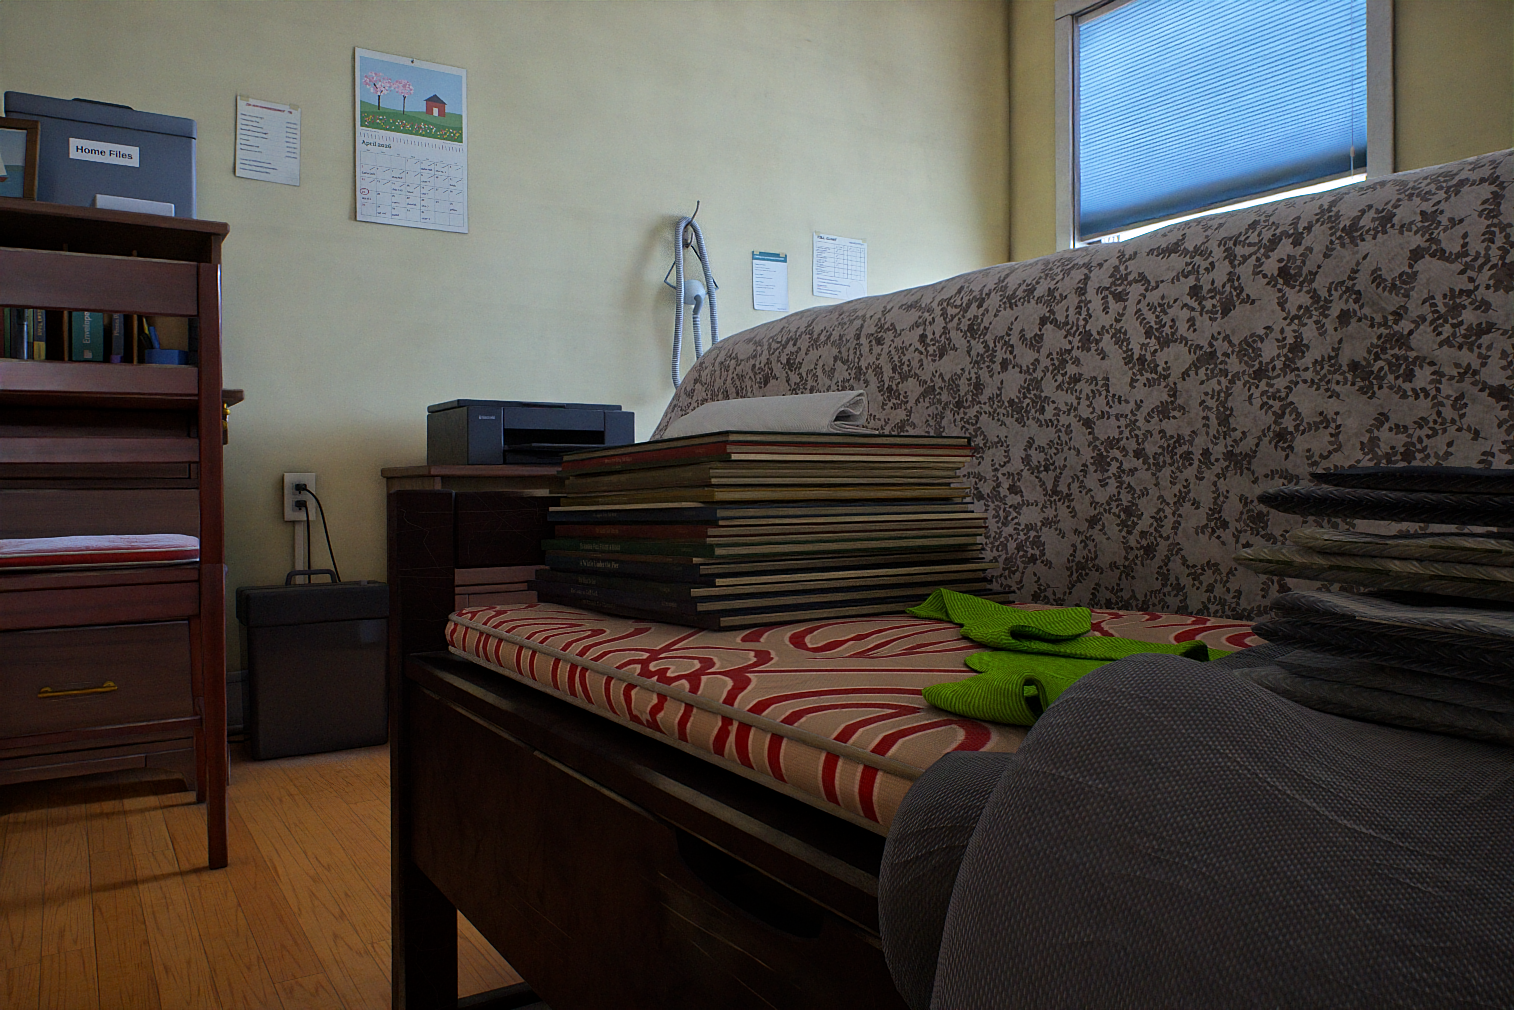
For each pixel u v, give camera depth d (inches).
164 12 98.47
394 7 109.33
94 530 78.39
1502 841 10.09
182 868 64.97
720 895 18.70
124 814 75.77
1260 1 123.45
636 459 31.99
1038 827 11.13
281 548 103.70
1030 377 39.73
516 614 31.95
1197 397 34.04
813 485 30.24
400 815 35.30
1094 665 20.28
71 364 60.73
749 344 57.25
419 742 34.33
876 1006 15.03
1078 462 38.18
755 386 55.63
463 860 30.61
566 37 119.16
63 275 60.02
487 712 28.30
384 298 108.80
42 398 69.60
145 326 83.85
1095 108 142.99
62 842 69.87
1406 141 109.27
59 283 59.93
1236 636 24.78
